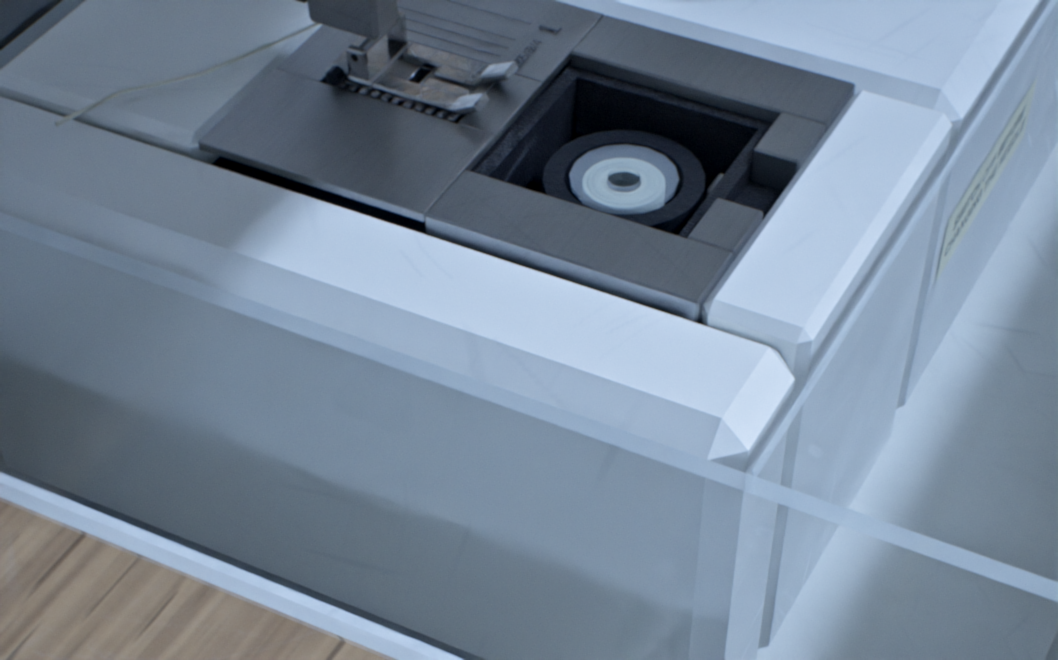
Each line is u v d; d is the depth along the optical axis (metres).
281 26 0.364
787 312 0.307
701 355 0.301
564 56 0.356
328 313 0.314
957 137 0.353
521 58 0.356
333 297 0.314
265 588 0.278
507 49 0.358
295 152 0.338
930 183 0.345
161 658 0.262
